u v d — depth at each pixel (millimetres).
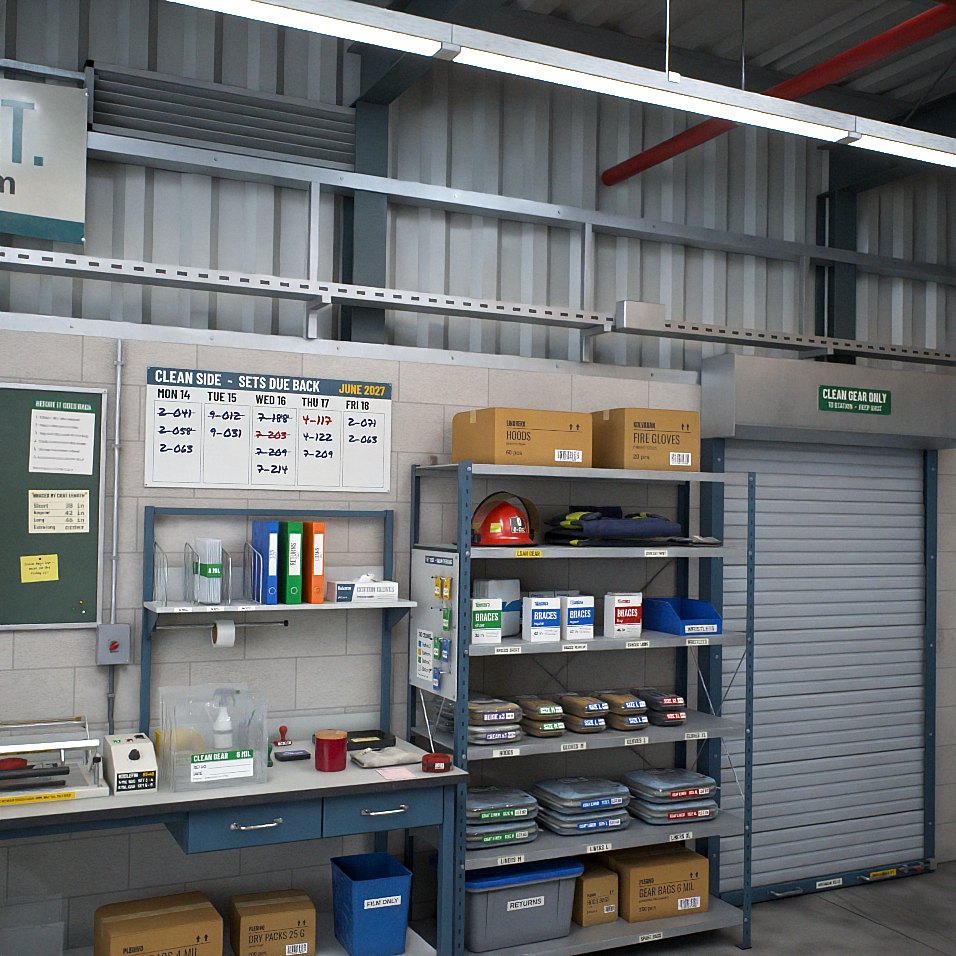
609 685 4904
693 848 5092
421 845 4502
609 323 4727
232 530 4181
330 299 4173
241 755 3557
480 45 3221
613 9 4584
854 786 5433
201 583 3929
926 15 3419
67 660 3920
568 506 4824
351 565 4386
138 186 4183
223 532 4166
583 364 4884
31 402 3865
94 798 3376
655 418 4561
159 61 4256
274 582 3941
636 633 4448
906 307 5915
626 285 5140
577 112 5054
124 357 4018
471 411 4341
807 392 5111
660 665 5025
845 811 5406
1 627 3810
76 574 3923
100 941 3627
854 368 5239
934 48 4961
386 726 4383
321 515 4283
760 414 4989
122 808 3281
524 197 4940
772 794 5209
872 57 3636
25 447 3855
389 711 4390
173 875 4070
